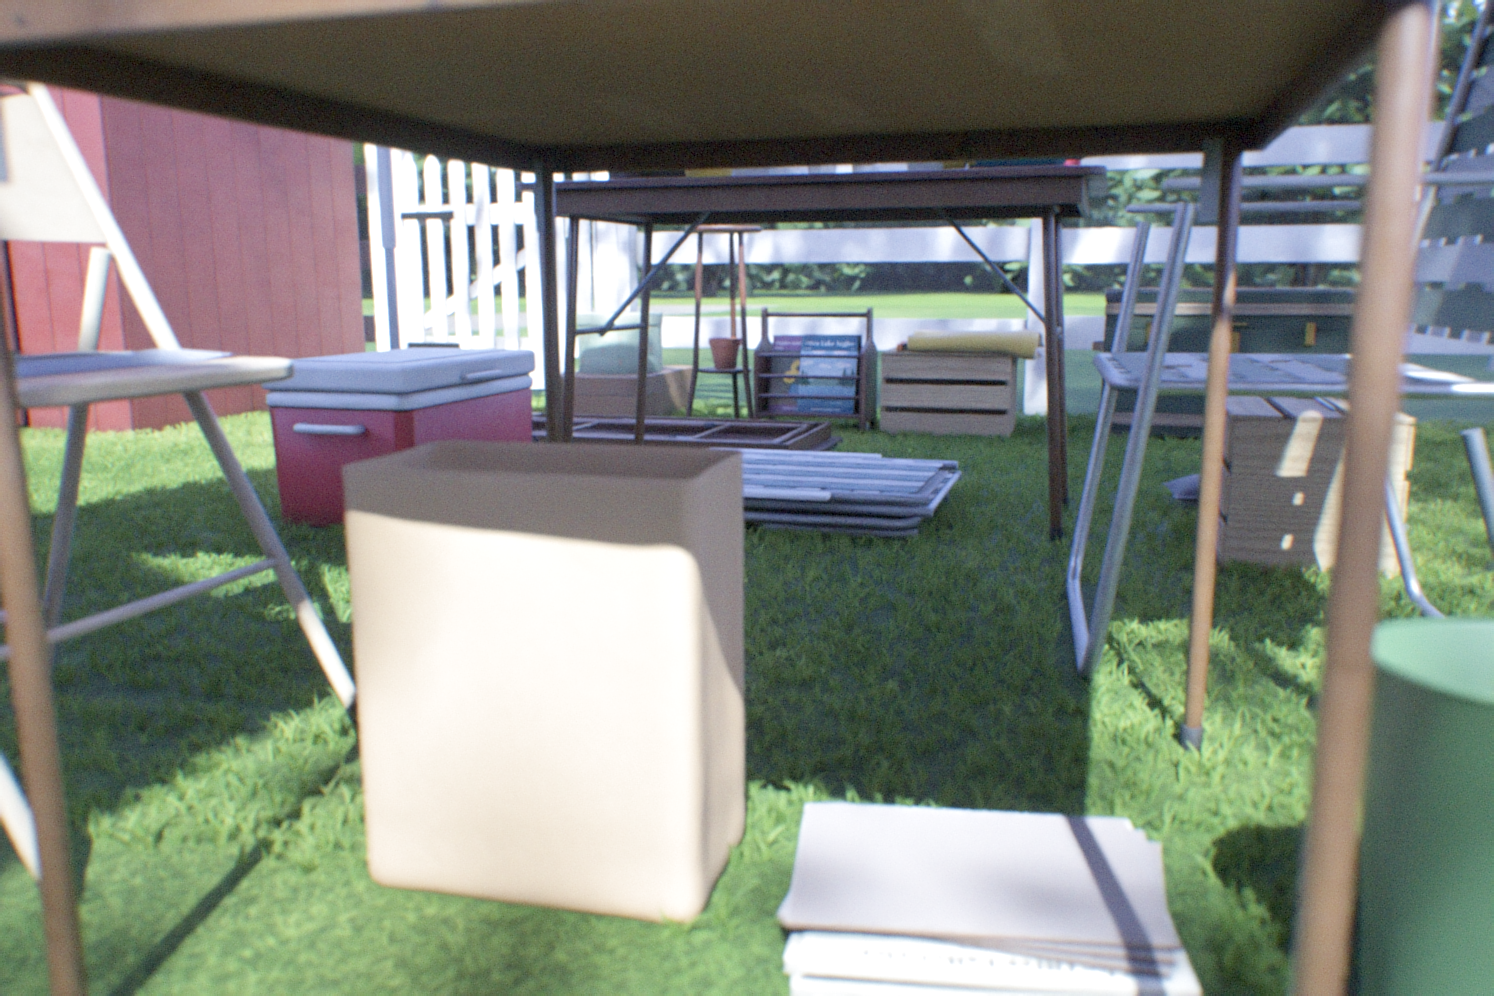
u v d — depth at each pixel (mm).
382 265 5423
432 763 1020
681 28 784
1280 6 726
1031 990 874
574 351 2637
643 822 979
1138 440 1483
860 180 2306
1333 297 3739
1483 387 1410
